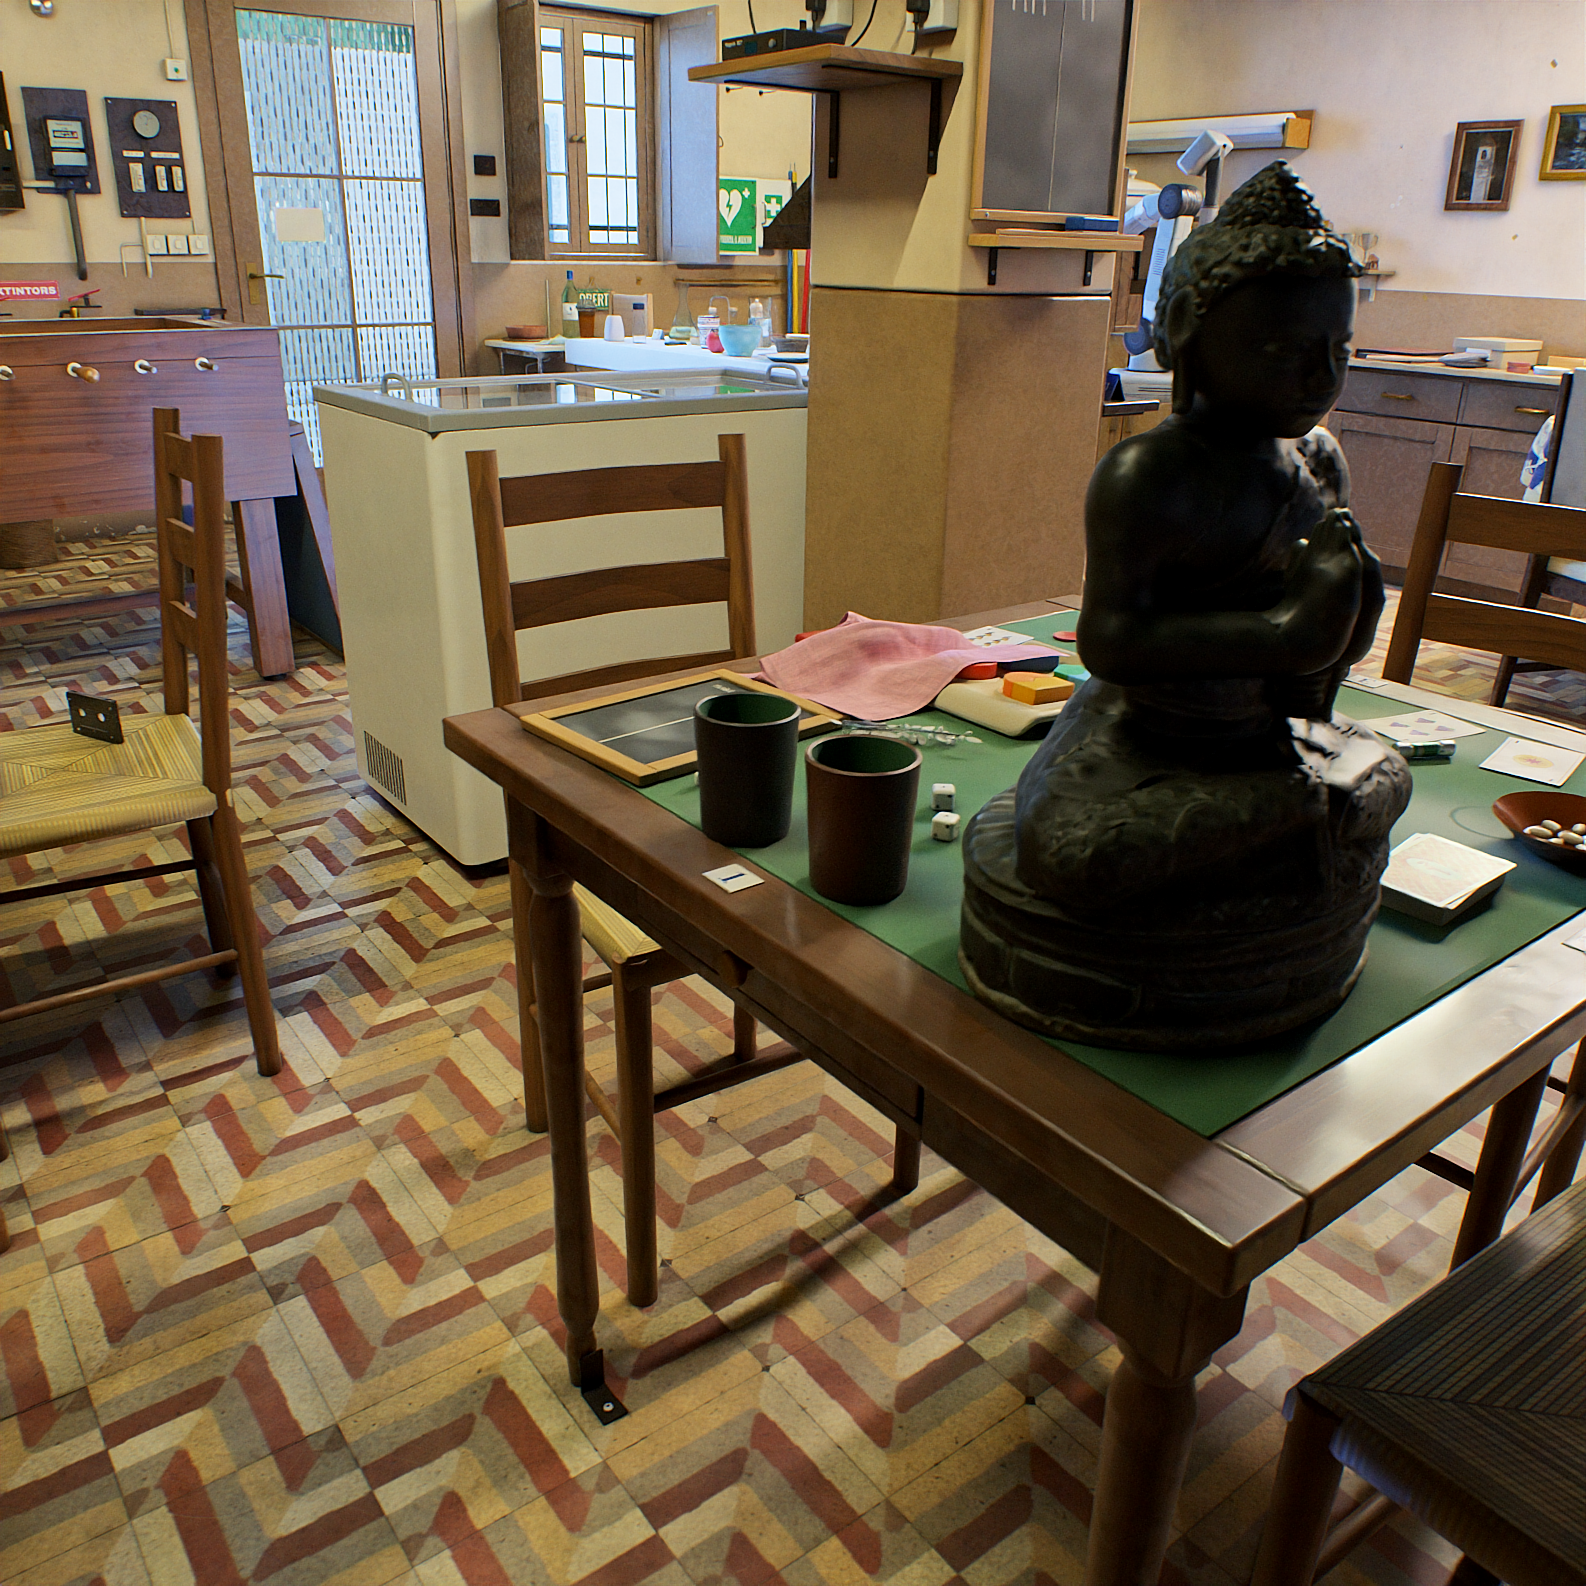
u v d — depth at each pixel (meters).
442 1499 1.245
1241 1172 0.576
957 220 2.109
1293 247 0.578
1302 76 5.099
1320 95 5.059
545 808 0.980
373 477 2.373
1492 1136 1.263
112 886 2.423
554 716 1.092
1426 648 4.105
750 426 2.497
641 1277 1.465
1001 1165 0.719
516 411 2.203
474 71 5.594
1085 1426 1.339
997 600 2.440
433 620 2.288
